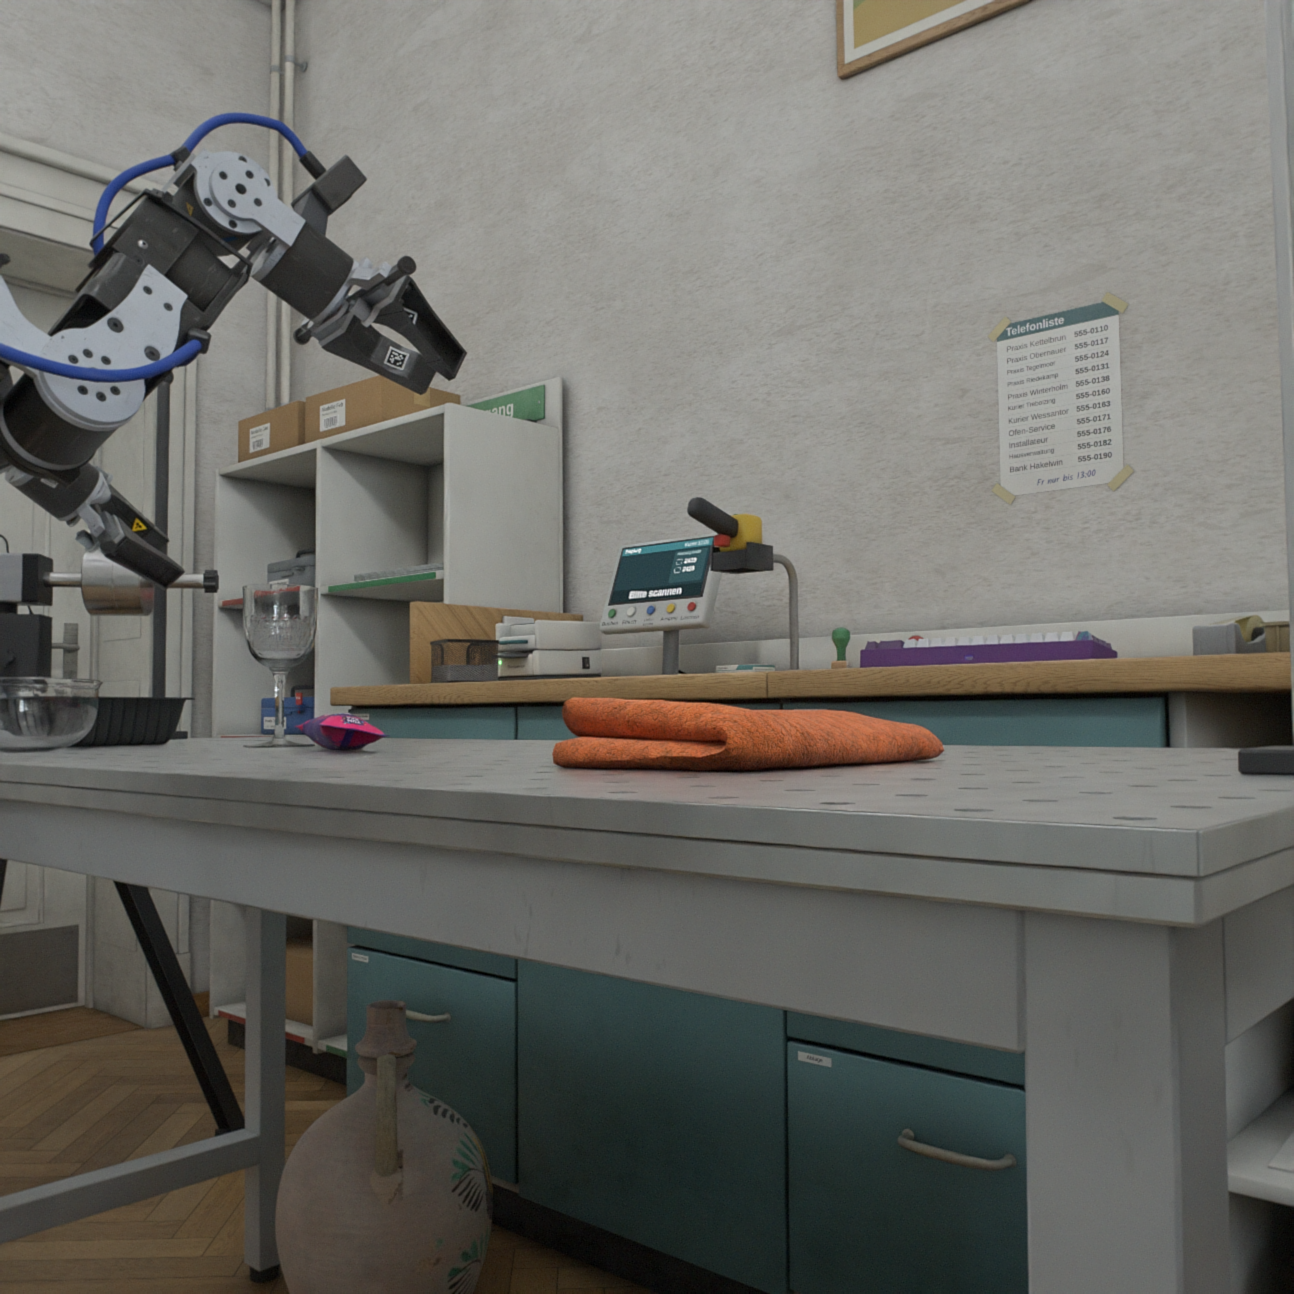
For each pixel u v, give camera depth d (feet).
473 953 6.394
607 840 1.458
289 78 11.615
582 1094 5.822
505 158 9.688
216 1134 7.824
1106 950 1.087
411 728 6.821
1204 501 5.989
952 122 7.001
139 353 2.320
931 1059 4.582
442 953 6.568
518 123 9.596
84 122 10.601
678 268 8.396
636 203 8.690
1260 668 3.790
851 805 1.307
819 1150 4.903
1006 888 1.119
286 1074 9.278
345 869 1.873
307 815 1.889
